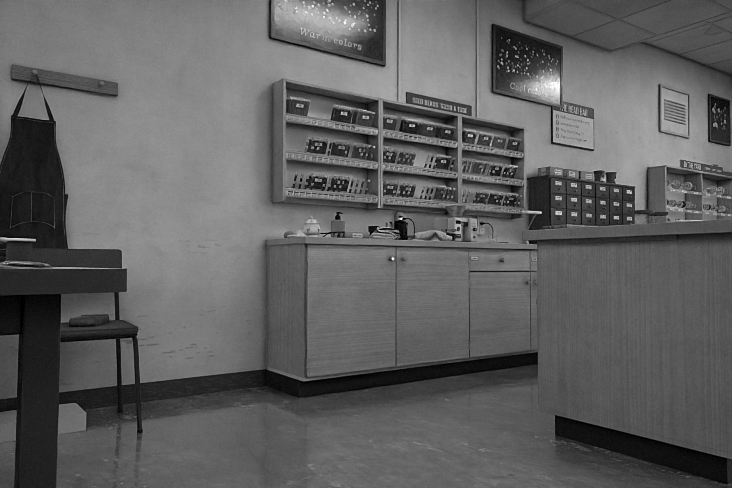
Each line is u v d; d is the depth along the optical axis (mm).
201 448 2448
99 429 2738
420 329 3800
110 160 3213
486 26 4916
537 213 4770
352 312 3503
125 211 3251
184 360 3417
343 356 3459
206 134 3522
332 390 3491
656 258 2251
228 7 3621
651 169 6217
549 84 5344
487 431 2702
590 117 5689
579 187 5210
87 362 3127
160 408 3128
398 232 3697
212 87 3550
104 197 3192
